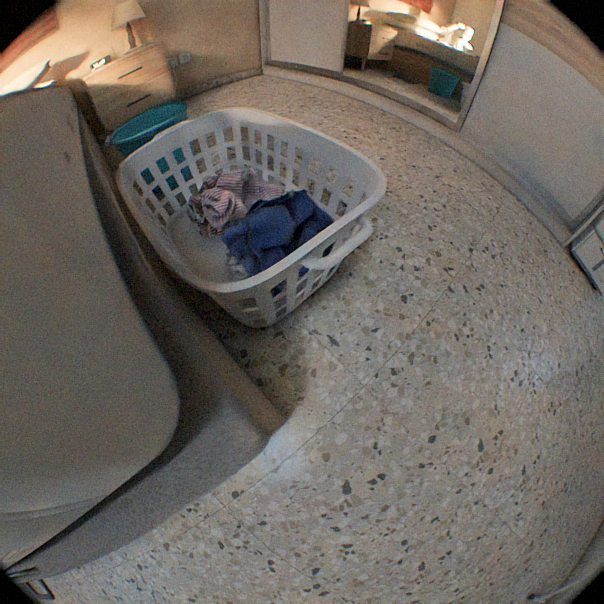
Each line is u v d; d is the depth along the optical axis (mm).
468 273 621
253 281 290
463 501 381
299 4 673
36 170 62
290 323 552
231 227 414
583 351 519
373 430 463
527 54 248
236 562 330
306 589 302
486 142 787
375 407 482
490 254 656
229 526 371
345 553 348
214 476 139
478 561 288
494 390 488
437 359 523
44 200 67
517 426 445
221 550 342
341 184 486
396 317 562
